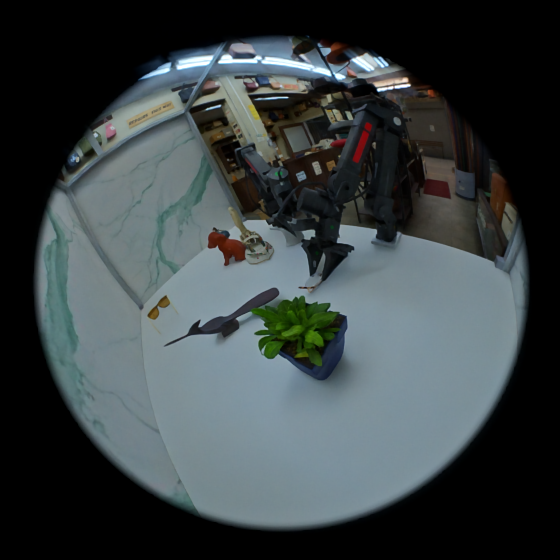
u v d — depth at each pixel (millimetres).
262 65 1162
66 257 279
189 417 294
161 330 601
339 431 203
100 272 552
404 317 301
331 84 562
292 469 170
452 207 1552
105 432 117
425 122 3413
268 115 3757
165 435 256
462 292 255
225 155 3614
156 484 103
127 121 803
